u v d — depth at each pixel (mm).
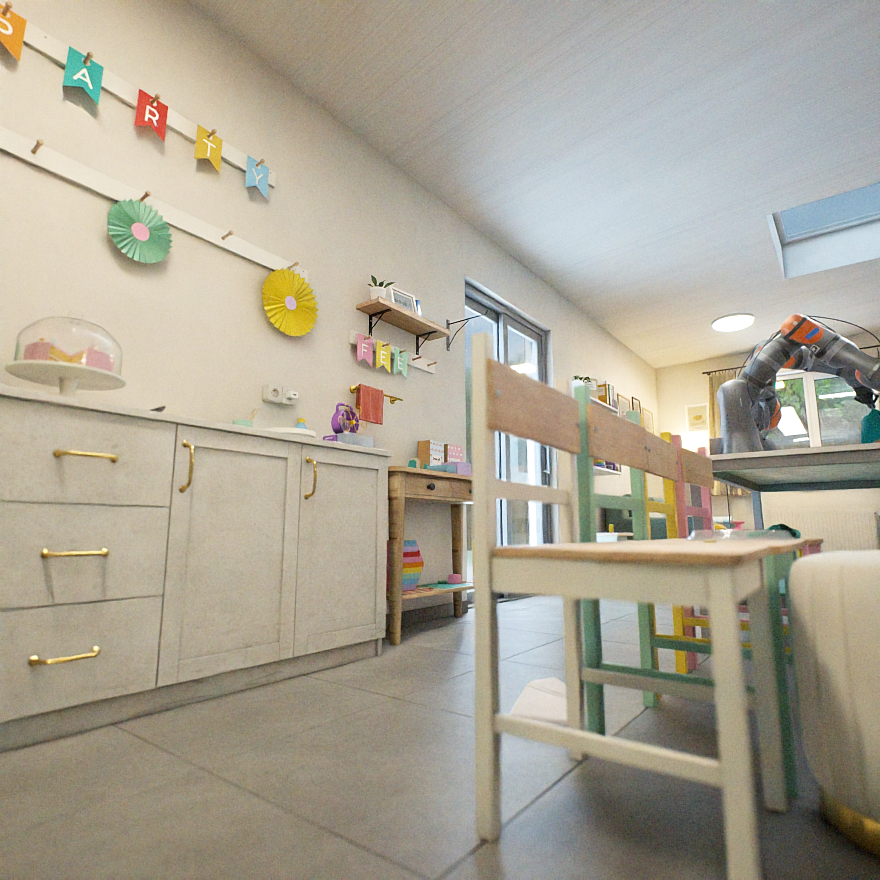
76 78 1769
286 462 1851
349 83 2577
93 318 1783
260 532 1744
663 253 4152
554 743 831
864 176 3240
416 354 3122
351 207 2816
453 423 3351
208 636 1574
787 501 6037
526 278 4357
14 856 816
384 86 2594
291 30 2303
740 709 696
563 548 865
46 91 1738
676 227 3795
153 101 1969
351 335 2699
